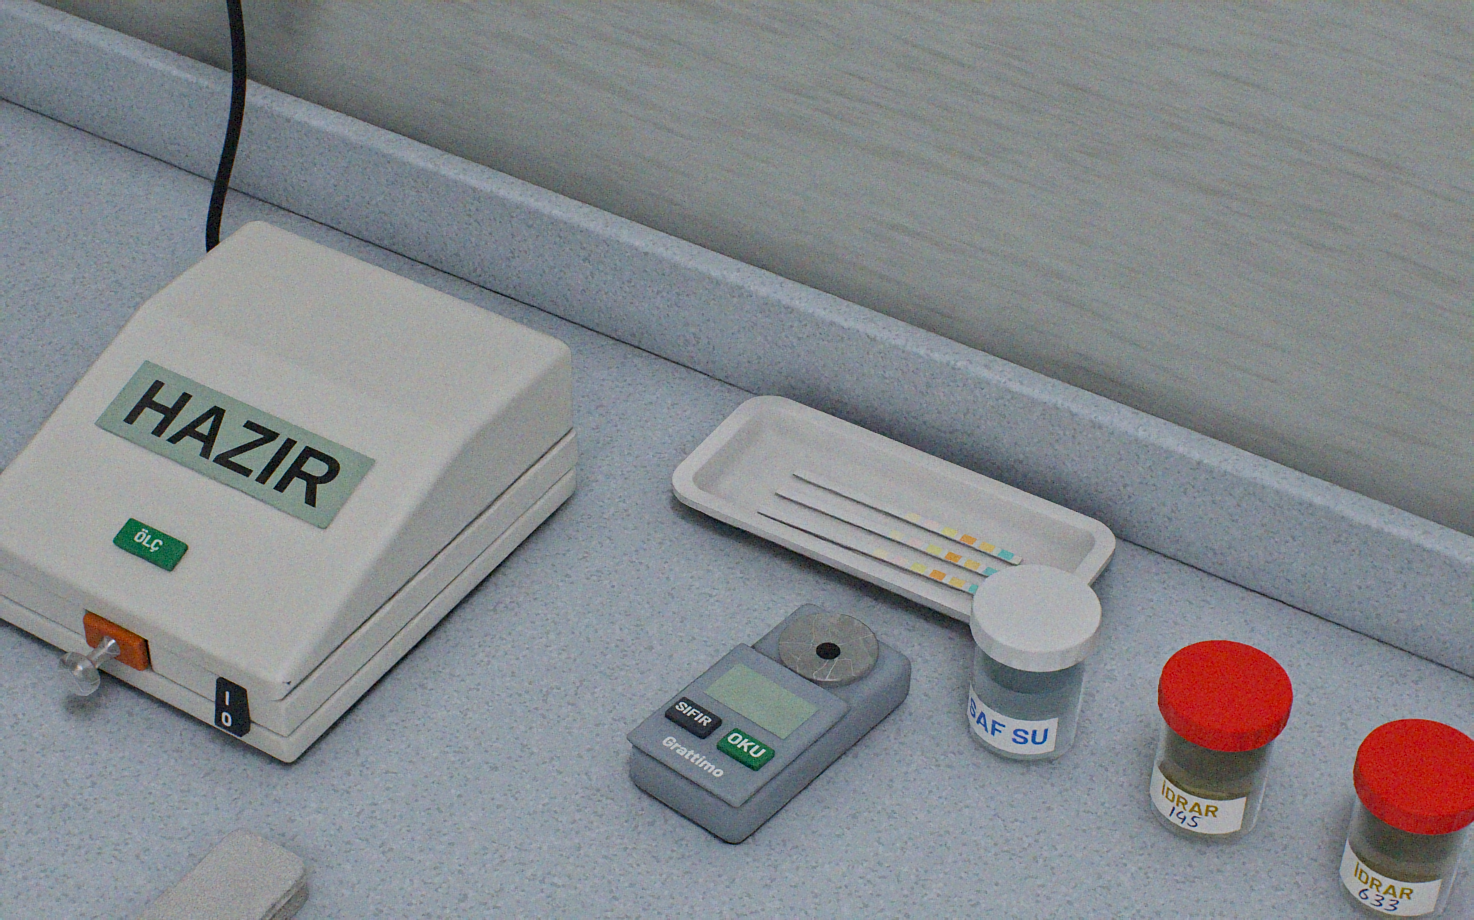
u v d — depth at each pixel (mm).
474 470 1134
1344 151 1079
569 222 1289
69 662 1084
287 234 1221
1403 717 1133
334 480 1111
